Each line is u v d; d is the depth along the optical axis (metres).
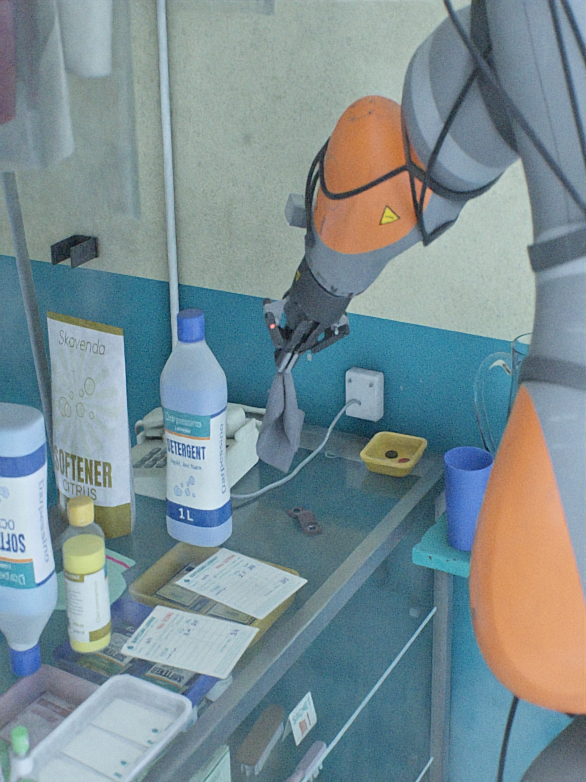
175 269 2.161
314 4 1.893
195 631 1.533
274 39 1.949
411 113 1.233
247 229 2.072
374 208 1.354
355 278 1.451
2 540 1.402
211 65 2.027
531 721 2.008
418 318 1.936
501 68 1.043
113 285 2.268
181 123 2.090
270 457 1.701
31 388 2.456
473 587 1.038
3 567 1.410
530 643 0.990
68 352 1.733
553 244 1.015
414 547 1.758
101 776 1.293
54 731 1.337
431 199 1.383
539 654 0.988
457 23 0.993
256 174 2.034
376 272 1.456
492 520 1.020
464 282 1.875
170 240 2.145
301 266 1.521
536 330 1.045
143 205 2.181
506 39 1.022
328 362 2.051
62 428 1.758
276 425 1.693
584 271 1.000
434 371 1.944
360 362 2.016
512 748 2.042
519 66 1.016
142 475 1.846
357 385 1.995
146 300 2.233
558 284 1.018
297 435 1.679
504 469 1.023
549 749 1.125
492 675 2.028
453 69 1.172
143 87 2.115
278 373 1.650
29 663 1.460
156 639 1.522
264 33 1.956
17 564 1.403
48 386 2.068
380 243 1.392
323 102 1.930
